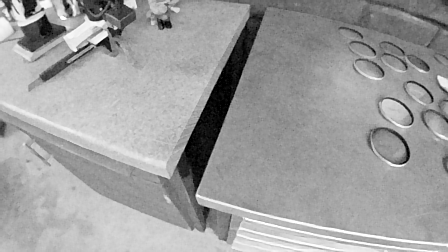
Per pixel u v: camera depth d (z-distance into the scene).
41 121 0.375
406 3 0.536
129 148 0.334
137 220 1.069
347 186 0.288
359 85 0.435
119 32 0.456
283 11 0.681
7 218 0.989
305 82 0.437
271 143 0.339
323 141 0.341
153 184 0.465
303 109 0.387
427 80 0.462
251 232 0.379
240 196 0.284
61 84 0.442
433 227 0.232
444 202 0.254
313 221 0.258
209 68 0.464
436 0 0.481
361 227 0.247
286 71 0.460
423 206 0.255
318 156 0.322
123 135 0.350
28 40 0.532
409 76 0.468
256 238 0.444
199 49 0.516
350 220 0.255
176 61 0.484
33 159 1.281
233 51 0.842
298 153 0.327
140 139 0.346
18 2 0.423
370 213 0.258
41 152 1.323
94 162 0.375
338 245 0.349
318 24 0.626
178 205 0.611
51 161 1.280
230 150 0.331
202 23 0.610
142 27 0.607
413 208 0.255
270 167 0.312
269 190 0.289
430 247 0.225
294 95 0.411
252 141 0.342
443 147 0.323
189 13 0.662
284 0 0.695
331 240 0.292
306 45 0.536
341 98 0.407
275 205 0.275
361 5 0.604
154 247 0.981
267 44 0.532
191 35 0.563
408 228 0.237
